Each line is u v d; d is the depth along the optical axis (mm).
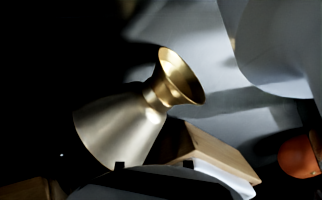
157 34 282
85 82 310
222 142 427
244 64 185
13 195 408
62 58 284
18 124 339
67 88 312
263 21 163
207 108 375
